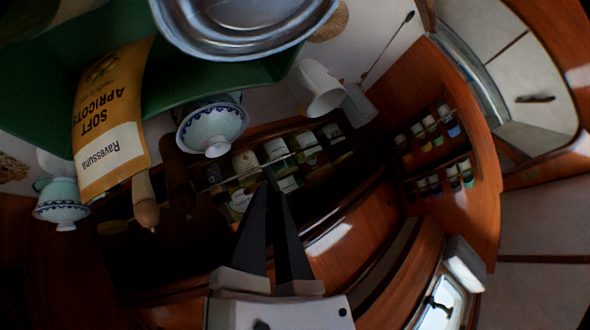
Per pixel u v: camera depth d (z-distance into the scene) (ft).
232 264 0.177
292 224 0.375
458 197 0.715
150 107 0.200
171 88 0.238
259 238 0.264
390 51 0.742
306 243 0.862
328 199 1.847
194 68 0.284
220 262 0.961
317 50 0.604
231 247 0.235
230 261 0.181
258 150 1.488
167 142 0.547
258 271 0.197
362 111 1.571
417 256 0.803
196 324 0.368
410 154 1.102
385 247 1.069
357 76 1.022
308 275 0.253
